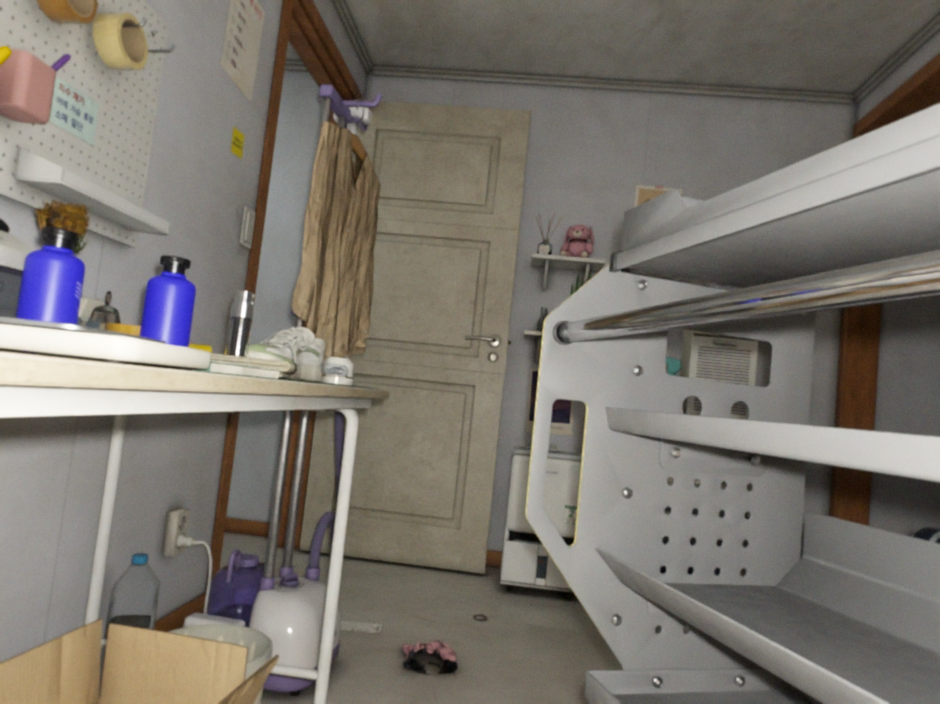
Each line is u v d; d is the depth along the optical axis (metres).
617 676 0.905
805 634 0.763
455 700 1.615
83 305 1.142
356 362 2.902
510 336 3.055
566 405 3.006
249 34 1.951
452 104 3.171
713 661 0.952
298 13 2.359
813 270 0.835
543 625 2.234
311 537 2.854
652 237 0.856
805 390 1.018
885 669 0.674
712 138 3.053
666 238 0.800
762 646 0.604
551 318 0.905
